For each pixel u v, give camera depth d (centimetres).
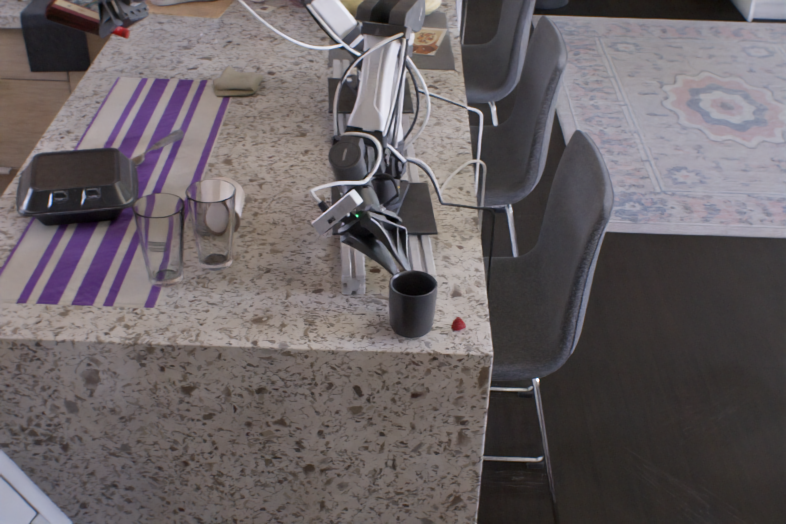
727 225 394.8
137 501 191.9
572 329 207.9
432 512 192.0
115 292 184.6
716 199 411.8
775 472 283.8
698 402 307.7
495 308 230.0
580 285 203.0
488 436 292.7
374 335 176.2
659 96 495.9
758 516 269.9
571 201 221.5
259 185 219.3
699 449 290.6
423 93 248.6
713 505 272.7
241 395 178.2
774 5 591.0
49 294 183.5
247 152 231.9
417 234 196.2
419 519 193.1
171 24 298.2
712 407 306.0
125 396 178.8
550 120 266.2
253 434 182.8
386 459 185.3
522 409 302.8
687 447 291.2
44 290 184.5
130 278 188.4
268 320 178.9
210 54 279.9
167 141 231.6
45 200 197.8
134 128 240.4
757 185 422.7
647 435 294.9
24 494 166.9
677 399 308.6
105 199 200.0
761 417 302.8
